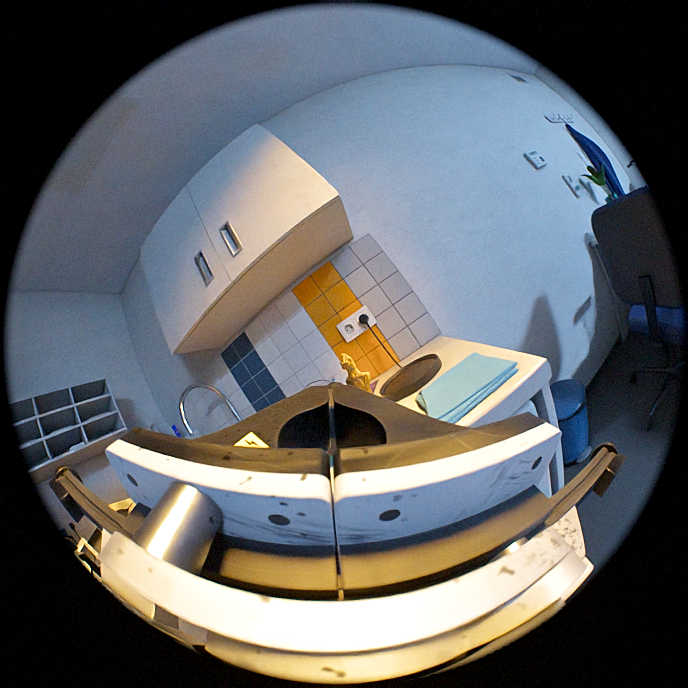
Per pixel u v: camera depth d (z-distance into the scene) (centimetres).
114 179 41.4
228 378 95.7
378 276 80.3
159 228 60.3
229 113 59.9
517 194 64.9
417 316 79.5
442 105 62.4
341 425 7.3
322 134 77.0
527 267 69.3
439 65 50.7
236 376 94.7
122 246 84.1
